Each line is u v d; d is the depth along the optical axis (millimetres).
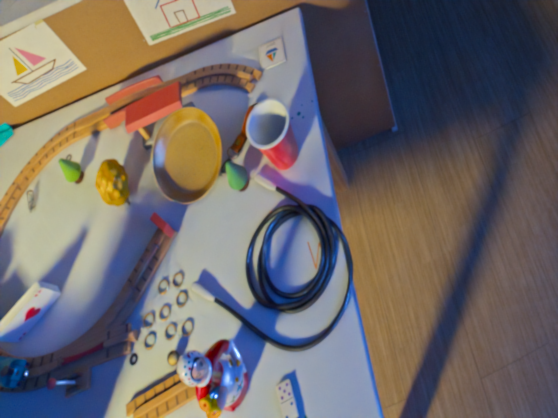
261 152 879
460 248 1301
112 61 989
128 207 841
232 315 718
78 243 807
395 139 1512
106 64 987
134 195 854
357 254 1326
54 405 659
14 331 699
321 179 836
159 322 718
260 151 880
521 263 1254
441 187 1407
